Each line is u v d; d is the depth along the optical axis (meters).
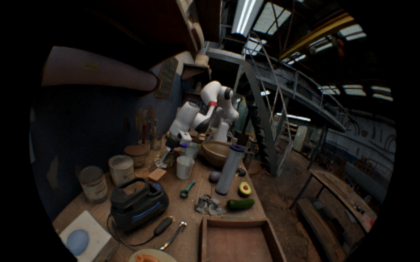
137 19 0.204
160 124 1.046
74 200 0.137
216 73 3.146
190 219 0.335
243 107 5.277
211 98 0.705
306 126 6.175
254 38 4.456
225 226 0.313
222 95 0.846
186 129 0.560
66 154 0.156
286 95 2.842
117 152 0.499
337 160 6.196
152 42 0.433
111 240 0.109
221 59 1.968
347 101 4.764
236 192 0.549
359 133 3.803
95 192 0.206
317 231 0.636
